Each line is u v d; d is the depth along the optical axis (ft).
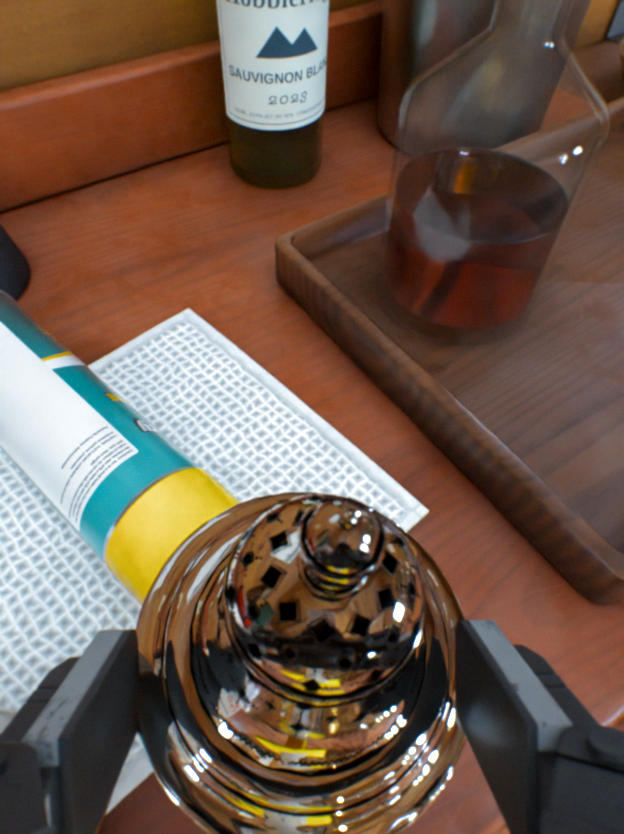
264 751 0.355
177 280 1.290
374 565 0.246
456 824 0.695
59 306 1.235
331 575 0.242
